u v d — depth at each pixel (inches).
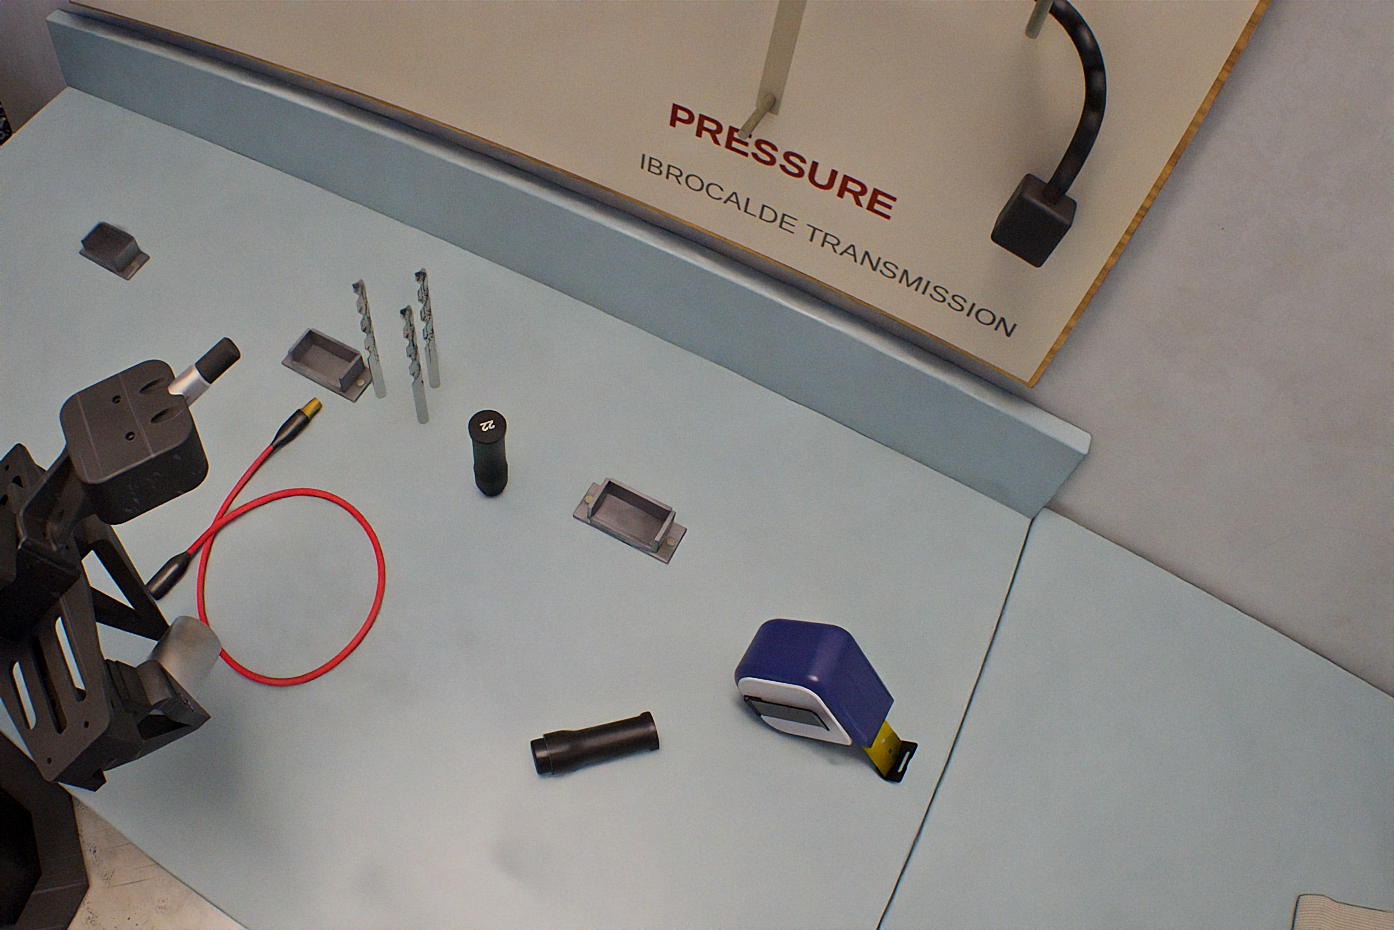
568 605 23.97
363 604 23.28
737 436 26.93
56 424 24.47
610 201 25.94
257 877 19.68
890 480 26.85
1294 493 22.06
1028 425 24.00
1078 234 18.85
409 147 26.32
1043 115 17.11
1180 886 21.91
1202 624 25.81
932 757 23.11
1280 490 22.25
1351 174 15.15
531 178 25.99
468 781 21.54
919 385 24.81
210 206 28.98
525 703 22.63
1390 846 22.79
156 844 19.60
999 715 23.83
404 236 29.10
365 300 22.87
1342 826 23.03
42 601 12.49
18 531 11.61
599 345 27.87
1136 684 24.66
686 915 20.64
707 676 23.51
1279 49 14.17
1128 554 26.65
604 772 22.06
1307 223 16.54
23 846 23.74
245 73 27.31
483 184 26.26
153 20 26.17
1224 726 24.29
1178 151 16.16
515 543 24.60
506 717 22.41
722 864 21.31
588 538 24.91
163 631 17.28
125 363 25.73
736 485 26.18
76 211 28.39
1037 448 24.47
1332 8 12.93
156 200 28.92
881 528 26.07
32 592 12.24
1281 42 14.04
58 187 28.87
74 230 27.98
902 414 25.98
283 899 19.54
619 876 20.91
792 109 19.84
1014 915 21.29
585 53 20.99
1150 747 23.78
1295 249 17.15
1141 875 22.00
